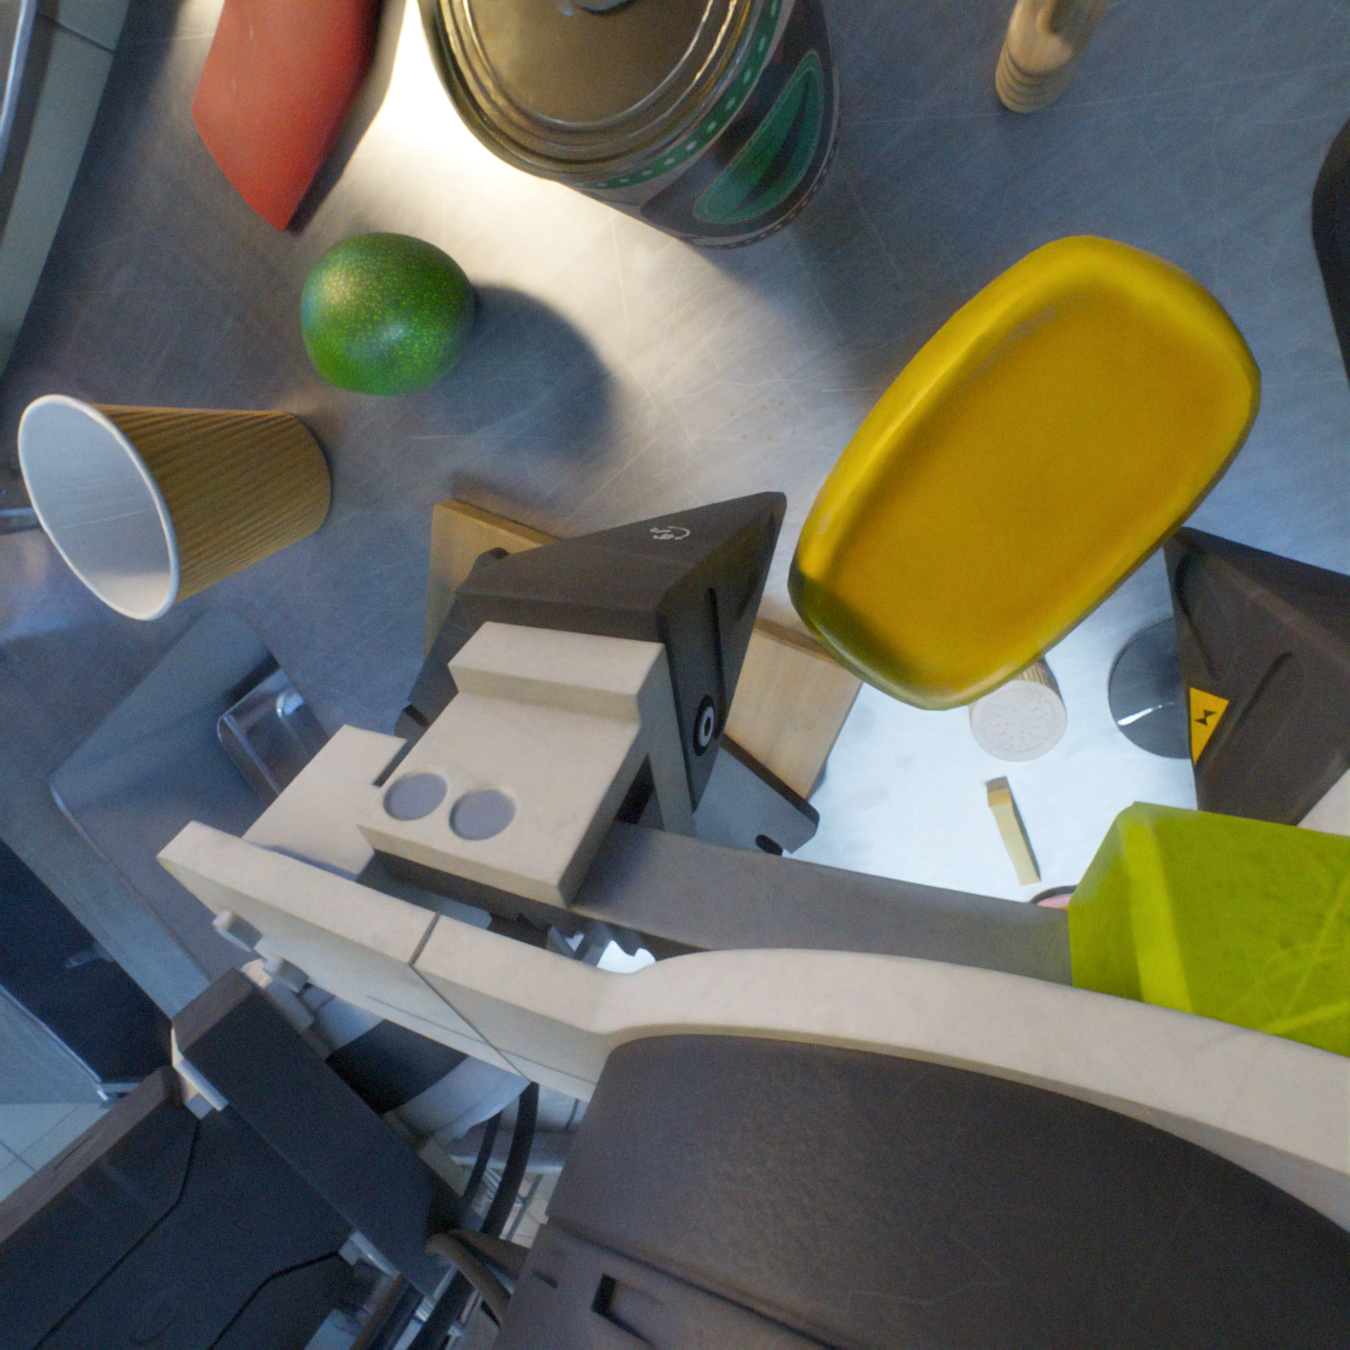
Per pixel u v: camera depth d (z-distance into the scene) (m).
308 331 0.208
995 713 0.222
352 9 0.201
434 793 0.062
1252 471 0.181
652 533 0.091
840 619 0.097
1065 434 0.077
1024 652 0.089
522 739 0.066
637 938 0.054
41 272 0.312
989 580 0.088
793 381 0.217
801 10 0.116
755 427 0.228
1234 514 0.187
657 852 0.058
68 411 0.225
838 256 0.196
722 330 0.218
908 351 0.201
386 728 0.363
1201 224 0.162
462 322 0.214
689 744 0.081
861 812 0.280
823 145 0.165
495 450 0.267
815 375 0.214
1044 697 0.213
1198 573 0.085
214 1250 0.121
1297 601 0.064
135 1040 1.164
